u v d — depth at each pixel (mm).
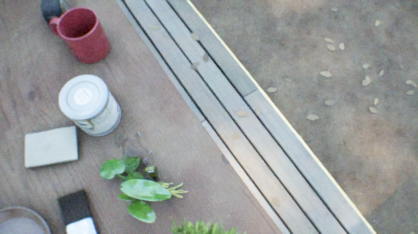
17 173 602
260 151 1466
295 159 1466
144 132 658
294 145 1490
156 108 679
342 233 1359
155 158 641
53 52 708
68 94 572
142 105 679
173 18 1690
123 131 655
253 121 1515
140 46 731
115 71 703
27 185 596
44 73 687
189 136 663
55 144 615
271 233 606
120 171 593
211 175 638
